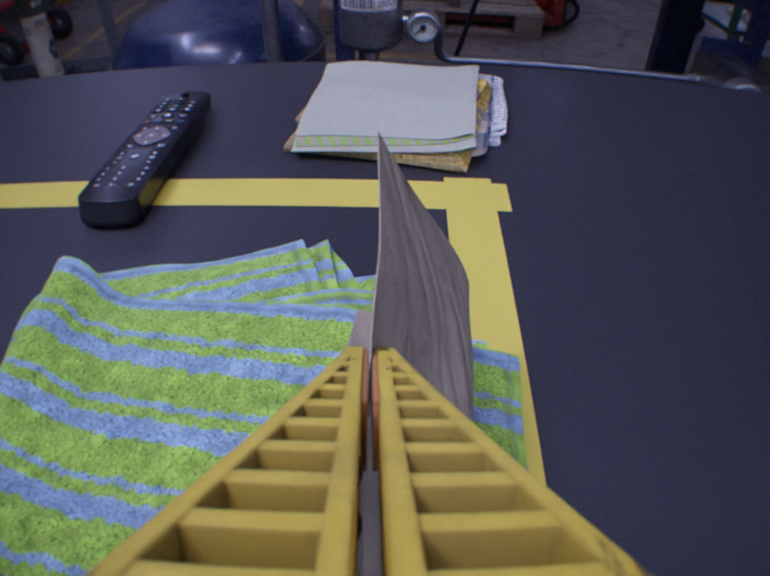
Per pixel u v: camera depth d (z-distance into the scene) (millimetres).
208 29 785
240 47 798
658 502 223
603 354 285
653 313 308
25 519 173
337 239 353
